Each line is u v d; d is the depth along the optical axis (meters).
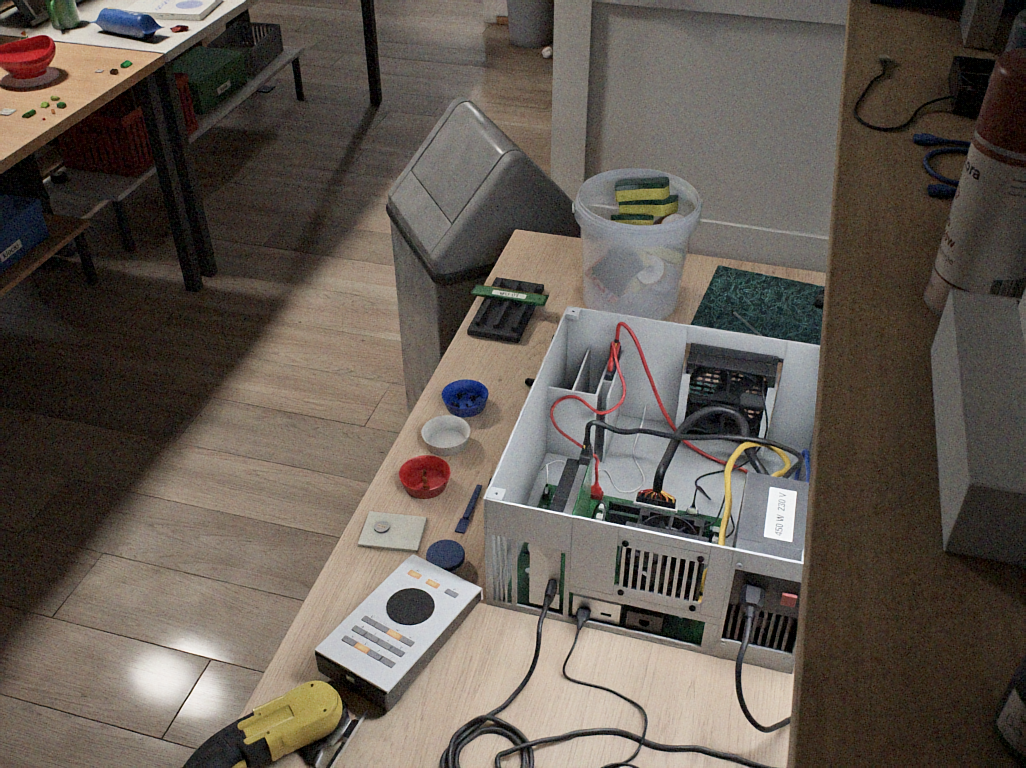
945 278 0.691
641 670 1.160
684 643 1.175
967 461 0.516
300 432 2.610
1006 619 0.499
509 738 1.092
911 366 0.660
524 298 1.720
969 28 1.101
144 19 2.750
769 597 1.092
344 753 1.079
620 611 1.181
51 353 2.884
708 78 2.733
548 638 1.196
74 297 3.112
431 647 1.147
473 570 1.279
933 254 0.770
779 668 1.154
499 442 1.470
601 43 2.763
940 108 0.985
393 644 1.138
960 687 0.468
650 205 1.660
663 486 1.391
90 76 2.581
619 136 2.913
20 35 2.683
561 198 2.053
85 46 2.751
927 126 0.952
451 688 1.142
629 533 1.088
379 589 1.206
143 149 3.279
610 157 2.962
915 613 0.502
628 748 1.082
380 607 1.182
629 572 1.126
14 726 1.939
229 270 3.231
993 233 0.650
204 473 2.490
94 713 1.960
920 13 1.203
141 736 1.920
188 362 2.847
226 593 2.193
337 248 3.335
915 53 1.100
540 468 1.420
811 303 1.746
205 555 2.279
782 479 1.164
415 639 1.145
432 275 2.053
